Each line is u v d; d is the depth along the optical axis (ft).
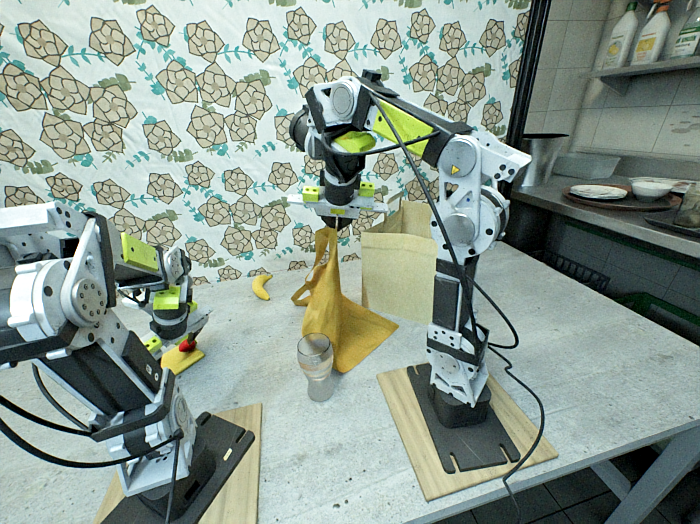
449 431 1.608
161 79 2.452
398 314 2.626
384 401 1.872
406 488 1.433
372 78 1.290
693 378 1.898
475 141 1.005
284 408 1.867
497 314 2.593
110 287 0.963
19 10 2.089
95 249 0.935
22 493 1.508
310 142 1.536
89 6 2.163
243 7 2.373
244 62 2.536
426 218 3.147
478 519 3.125
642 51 3.971
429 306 2.424
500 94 3.210
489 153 0.999
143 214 2.885
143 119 2.545
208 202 2.982
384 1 2.582
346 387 1.985
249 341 2.455
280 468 1.547
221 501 1.397
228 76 2.553
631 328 2.342
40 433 1.805
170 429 1.244
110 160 2.620
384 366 2.131
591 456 1.521
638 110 4.530
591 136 5.264
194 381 2.104
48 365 0.917
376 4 2.577
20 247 0.904
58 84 2.313
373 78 1.295
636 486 2.577
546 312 2.581
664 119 4.247
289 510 1.378
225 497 1.411
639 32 4.365
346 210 1.832
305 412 1.833
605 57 4.427
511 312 2.608
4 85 2.242
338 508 1.375
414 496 1.401
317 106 1.364
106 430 1.090
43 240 0.999
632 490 2.617
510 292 2.888
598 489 3.307
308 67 2.666
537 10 2.817
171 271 1.540
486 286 3.008
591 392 1.848
